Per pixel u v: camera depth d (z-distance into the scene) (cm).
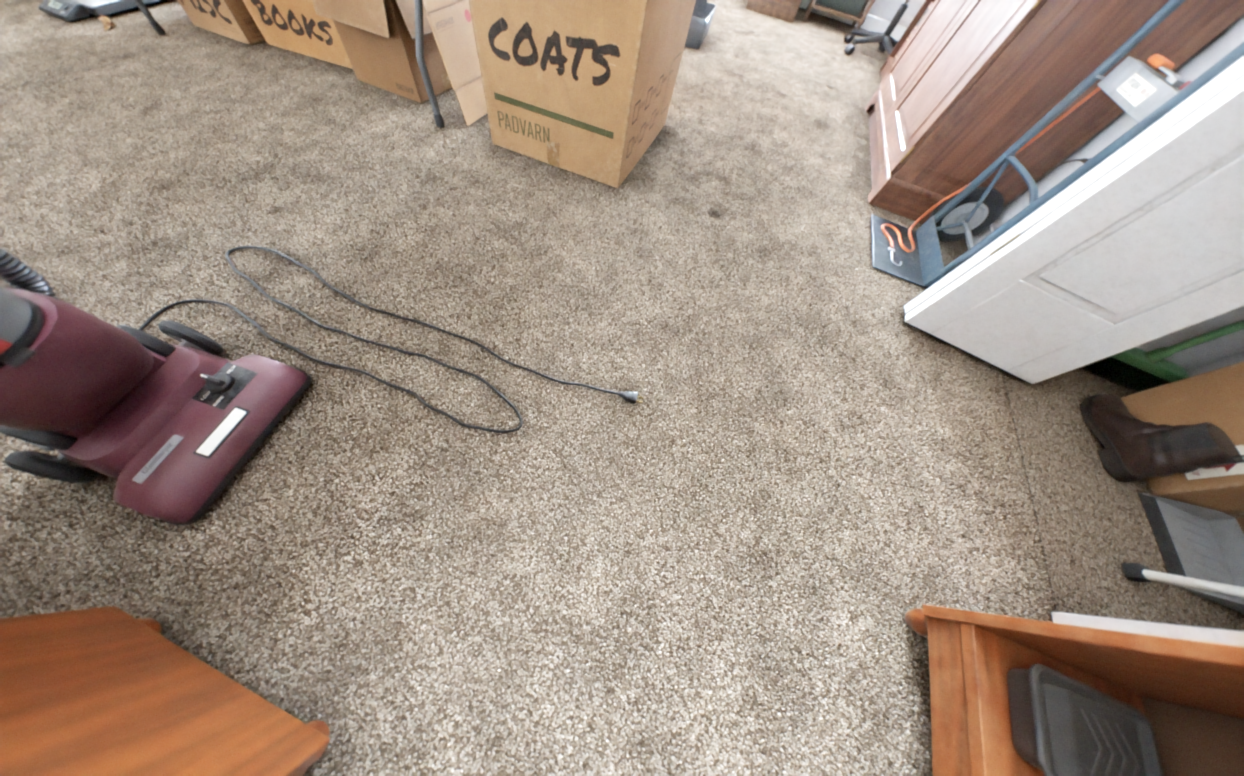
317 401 67.0
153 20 125.1
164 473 50.3
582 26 80.0
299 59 131.0
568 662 52.5
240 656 47.5
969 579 65.4
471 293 84.2
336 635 50.1
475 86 117.0
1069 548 70.9
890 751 51.7
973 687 46.0
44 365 37.8
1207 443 67.6
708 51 188.1
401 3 100.0
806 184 129.8
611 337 83.1
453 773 44.8
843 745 51.0
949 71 106.4
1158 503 79.0
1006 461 80.0
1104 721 42.7
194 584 50.6
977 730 43.5
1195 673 32.7
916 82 126.7
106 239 78.8
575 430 70.4
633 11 74.4
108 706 31.4
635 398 73.1
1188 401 80.1
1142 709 46.1
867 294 102.9
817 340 91.0
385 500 59.9
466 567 56.5
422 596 53.9
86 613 40.4
